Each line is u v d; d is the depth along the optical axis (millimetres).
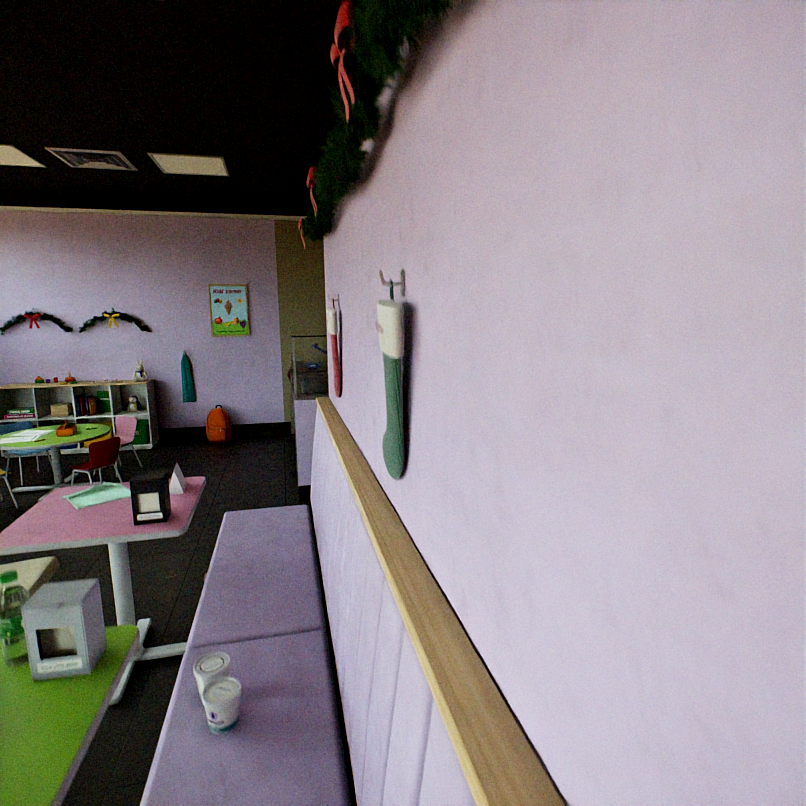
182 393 6307
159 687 2143
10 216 5610
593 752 437
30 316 5726
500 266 573
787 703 260
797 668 254
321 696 1469
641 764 375
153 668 2259
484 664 683
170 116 3496
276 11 2300
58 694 1090
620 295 373
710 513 302
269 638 1738
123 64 2770
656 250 335
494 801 485
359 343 1662
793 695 257
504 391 579
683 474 322
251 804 1147
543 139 469
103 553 3363
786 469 255
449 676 653
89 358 6026
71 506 2174
